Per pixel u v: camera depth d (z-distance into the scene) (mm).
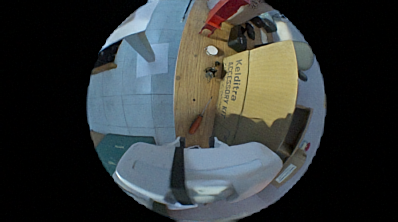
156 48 699
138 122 844
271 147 88
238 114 182
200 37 187
